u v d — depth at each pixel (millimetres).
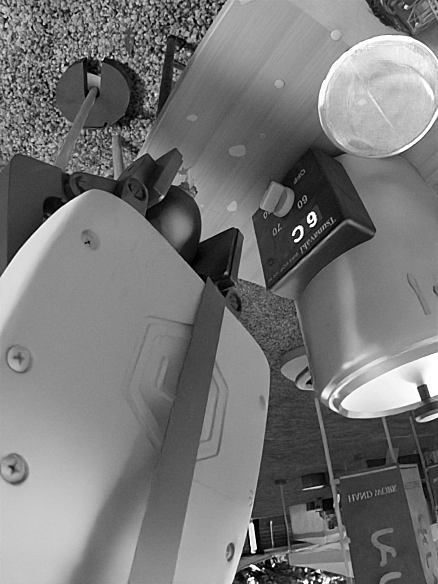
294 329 2063
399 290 240
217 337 111
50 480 55
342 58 224
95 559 55
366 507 1778
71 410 65
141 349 86
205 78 279
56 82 860
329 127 271
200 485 85
